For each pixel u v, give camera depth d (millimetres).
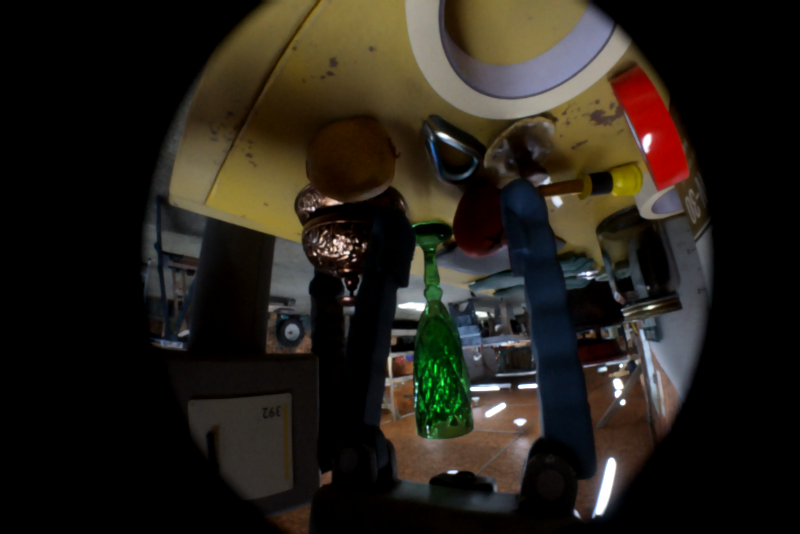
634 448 2807
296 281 3492
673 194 265
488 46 122
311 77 128
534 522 63
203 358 347
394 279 149
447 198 252
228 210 227
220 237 452
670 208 264
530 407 6351
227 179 189
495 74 129
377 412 118
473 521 68
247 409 380
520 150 177
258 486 353
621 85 118
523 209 126
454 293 5178
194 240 2113
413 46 98
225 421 347
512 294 661
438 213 277
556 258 112
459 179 205
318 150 137
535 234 120
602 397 5923
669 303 260
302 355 496
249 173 188
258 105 137
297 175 198
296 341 5487
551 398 86
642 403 4593
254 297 467
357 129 138
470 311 5739
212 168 175
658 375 2227
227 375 370
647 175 231
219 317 412
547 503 69
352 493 83
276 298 4236
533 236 120
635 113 112
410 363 8948
